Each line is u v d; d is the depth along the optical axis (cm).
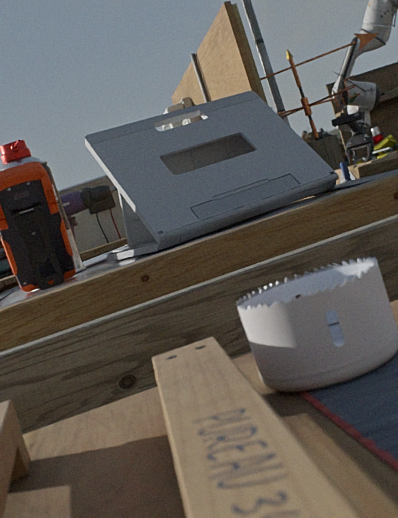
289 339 37.8
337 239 65.9
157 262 83.0
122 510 31.0
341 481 26.8
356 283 37.6
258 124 124.3
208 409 27.9
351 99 295.2
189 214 108.0
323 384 37.7
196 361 36.9
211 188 112.3
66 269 116.9
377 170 117.0
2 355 62.4
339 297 37.2
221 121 123.7
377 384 35.9
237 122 124.0
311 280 44.7
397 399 33.0
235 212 109.6
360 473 27.0
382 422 30.9
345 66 292.9
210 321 64.5
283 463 20.3
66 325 81.9
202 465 22.2
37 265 108.0
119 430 43.3
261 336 38.9
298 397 38.3
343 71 293.6
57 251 114.3
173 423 27.6
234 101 127.9
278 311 37.7
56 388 63.0
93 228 319.2
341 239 65.8
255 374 45.7
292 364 38.0
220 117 124.5
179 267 83.3
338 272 43.9
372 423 31.1
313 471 19.1
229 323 64.7
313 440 31.7
